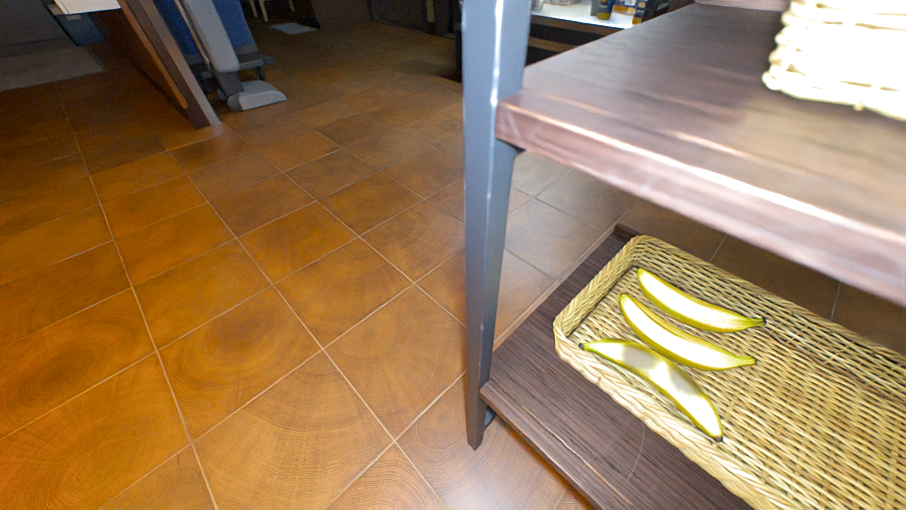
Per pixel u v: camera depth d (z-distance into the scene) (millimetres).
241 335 913
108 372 842
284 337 907
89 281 1060
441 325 928
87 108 2085
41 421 760
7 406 785
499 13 149
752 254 1108
